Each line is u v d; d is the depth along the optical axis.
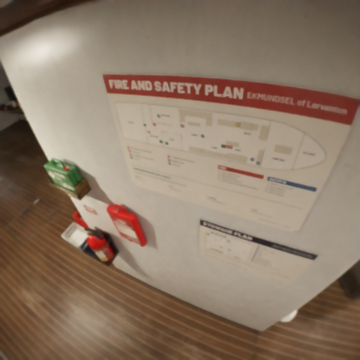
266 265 0.756
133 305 1.633
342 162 0.392
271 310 1.035
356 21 0.238
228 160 0.527
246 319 1.313
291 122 0.394
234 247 0.771
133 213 0.972
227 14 0.325
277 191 0.517
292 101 0.368
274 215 0.574
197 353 1.321
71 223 2.352
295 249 0.625
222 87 0.415
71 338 1.427
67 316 1.566
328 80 0.316
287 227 0.580
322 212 0.494
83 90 0.603
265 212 0.583
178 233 0.900
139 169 0.722
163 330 1.468
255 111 0.415
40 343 1.378
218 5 0.321
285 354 1.223
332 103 0.333
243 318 1.323
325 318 1.353
